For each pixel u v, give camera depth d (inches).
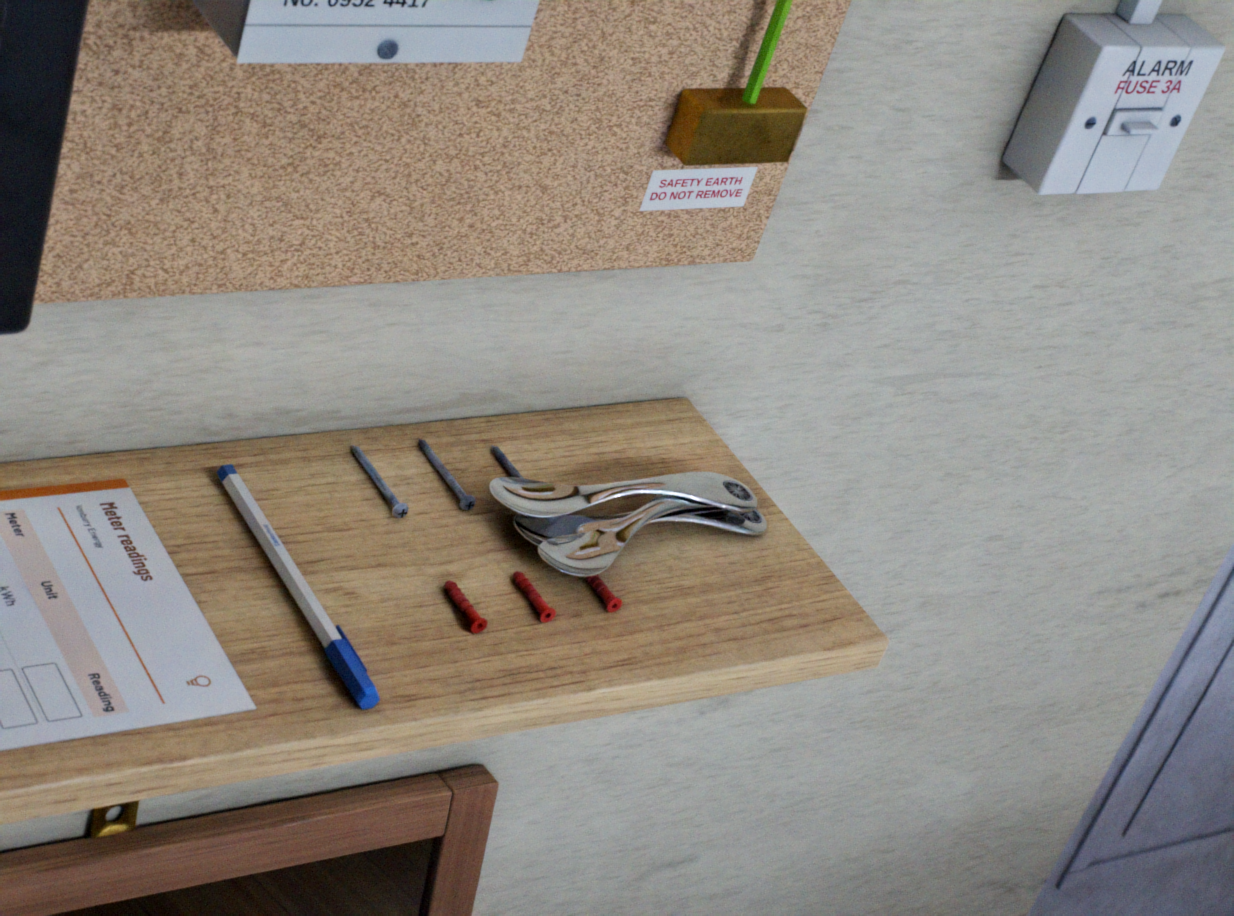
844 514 54.78
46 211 34.60
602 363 47.62
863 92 46.38
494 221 43.13
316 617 40.24
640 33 42.01
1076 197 51.63
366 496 43.76
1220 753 83.00
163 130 38.39
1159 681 77.95
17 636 38.28
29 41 32.68
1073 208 51.82
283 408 44.17
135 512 41.52
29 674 37.69
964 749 64.14
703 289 47.70
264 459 43.78
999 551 58.90
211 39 37.75
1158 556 62.74
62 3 32.56
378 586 41.84
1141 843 84.79
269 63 38.57
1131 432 58.43
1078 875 83.49
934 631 59.75
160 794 37.39
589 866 58.83
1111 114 48.34
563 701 40.98
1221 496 62.38
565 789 56.26
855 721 60.59
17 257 34.82
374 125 40.42
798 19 43.65
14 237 34.58
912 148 48.08
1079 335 54.85
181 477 42.70
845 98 46.24
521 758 54.64
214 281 40.85
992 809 66.99
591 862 58.76
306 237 41.23
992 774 65.74
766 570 45.41
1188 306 56.24
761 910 64.27
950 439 54.96
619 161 43.70
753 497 46.38
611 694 41.53
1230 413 60.07
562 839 57.52
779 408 51.22
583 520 44.78
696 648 42.96
